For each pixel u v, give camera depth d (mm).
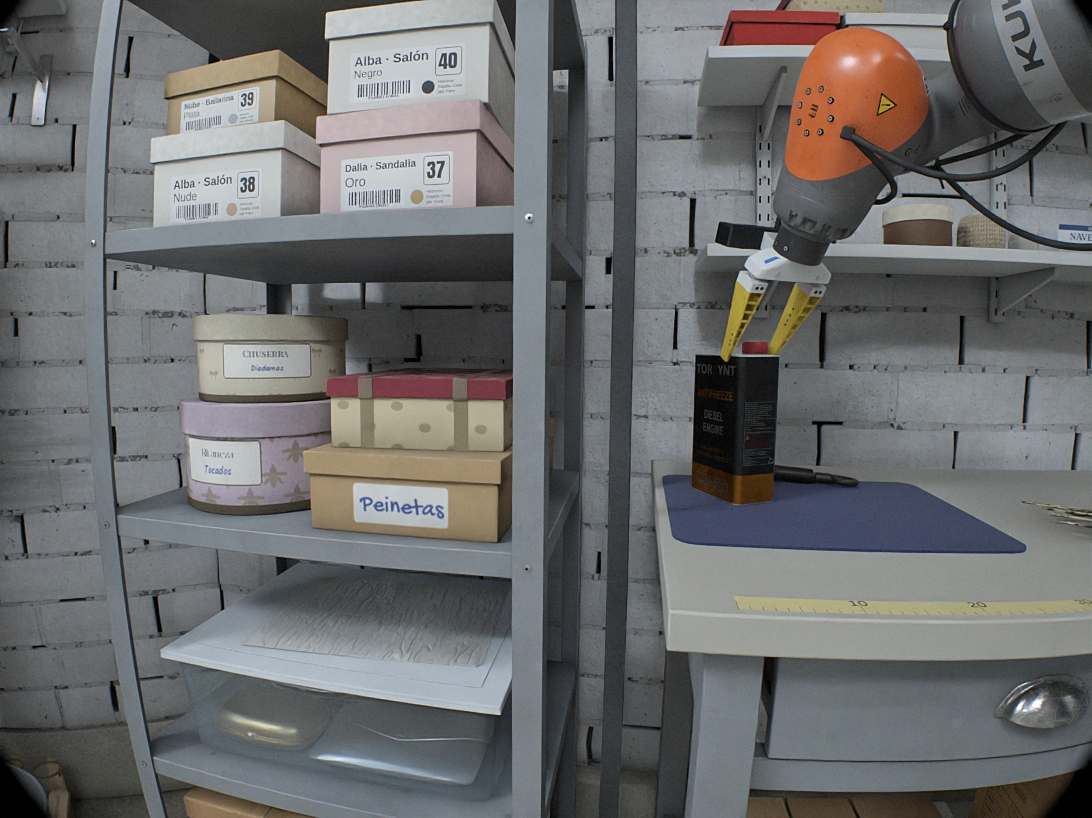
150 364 1167
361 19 634
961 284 960
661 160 1030
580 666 1133
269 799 710
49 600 1099
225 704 819
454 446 692
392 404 696
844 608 430
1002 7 351
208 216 693
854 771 469
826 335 1009
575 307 1019
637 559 1095
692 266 1037
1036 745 434
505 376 748
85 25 1036
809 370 1017
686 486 814
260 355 740
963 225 866
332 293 1155
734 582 487
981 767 449
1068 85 343
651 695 1113
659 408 1065
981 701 441
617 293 771
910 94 482
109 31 657
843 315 1000
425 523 665
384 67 639
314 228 631
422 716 843
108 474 704
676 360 1055
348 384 696
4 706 1046
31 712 1077
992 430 970
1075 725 426
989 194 939
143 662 1191
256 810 766
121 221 1119
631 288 767
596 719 1138
